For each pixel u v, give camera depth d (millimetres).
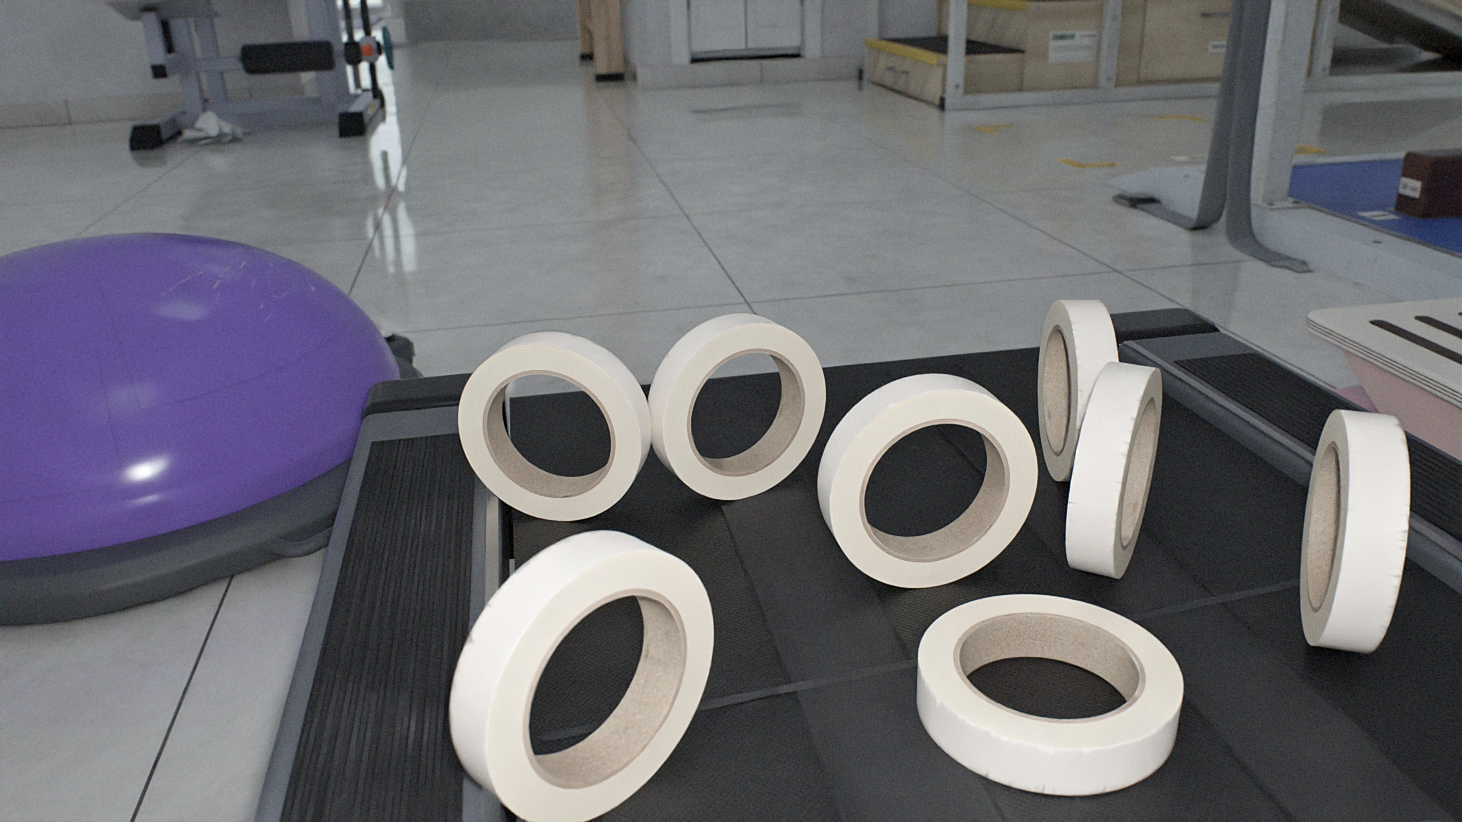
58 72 3714
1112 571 568
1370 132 2899
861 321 1584
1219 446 746
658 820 444
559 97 3964
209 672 854
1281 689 507
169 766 755
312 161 2918
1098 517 547
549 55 5463
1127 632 511
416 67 5127
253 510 996
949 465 731
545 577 406
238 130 3340
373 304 1726
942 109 3414
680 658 459
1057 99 3466
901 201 2280
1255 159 1915
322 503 1025
